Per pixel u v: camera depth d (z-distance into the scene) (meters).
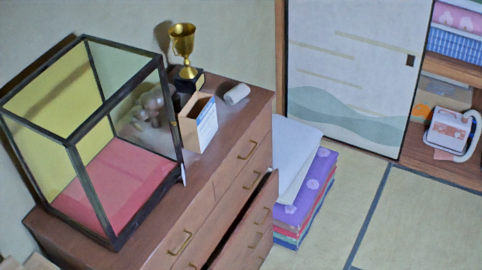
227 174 1.600
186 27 1.658
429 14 2.215
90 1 1.370
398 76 2.569
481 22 2.182
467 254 2.414
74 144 0.972
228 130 1.607
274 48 2.880
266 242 2.355
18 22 1.141
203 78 1.782
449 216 2.632
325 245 2.570
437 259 2.420
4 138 1.217
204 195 1.480
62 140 0.955
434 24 2.399
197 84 1.739
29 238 1.416
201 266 1.650
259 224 1.905
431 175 3.043
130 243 1.281
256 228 1.971
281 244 2.556
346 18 2.505
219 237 1.718
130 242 1.284
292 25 2.730
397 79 2.586
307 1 2.564
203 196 1.475
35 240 1.447
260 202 1.904
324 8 2.537
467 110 2.955
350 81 2.778
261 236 2.115
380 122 2.859
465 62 2.435
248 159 1.746
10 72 1.170
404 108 2.690
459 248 2.453
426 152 3.026
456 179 2.835
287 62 2.939
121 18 1.532
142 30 1.659
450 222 2.598
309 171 2.586
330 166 2.631
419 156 3.004
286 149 2.442
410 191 2.807
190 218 1.436
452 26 2.306
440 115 2.942
